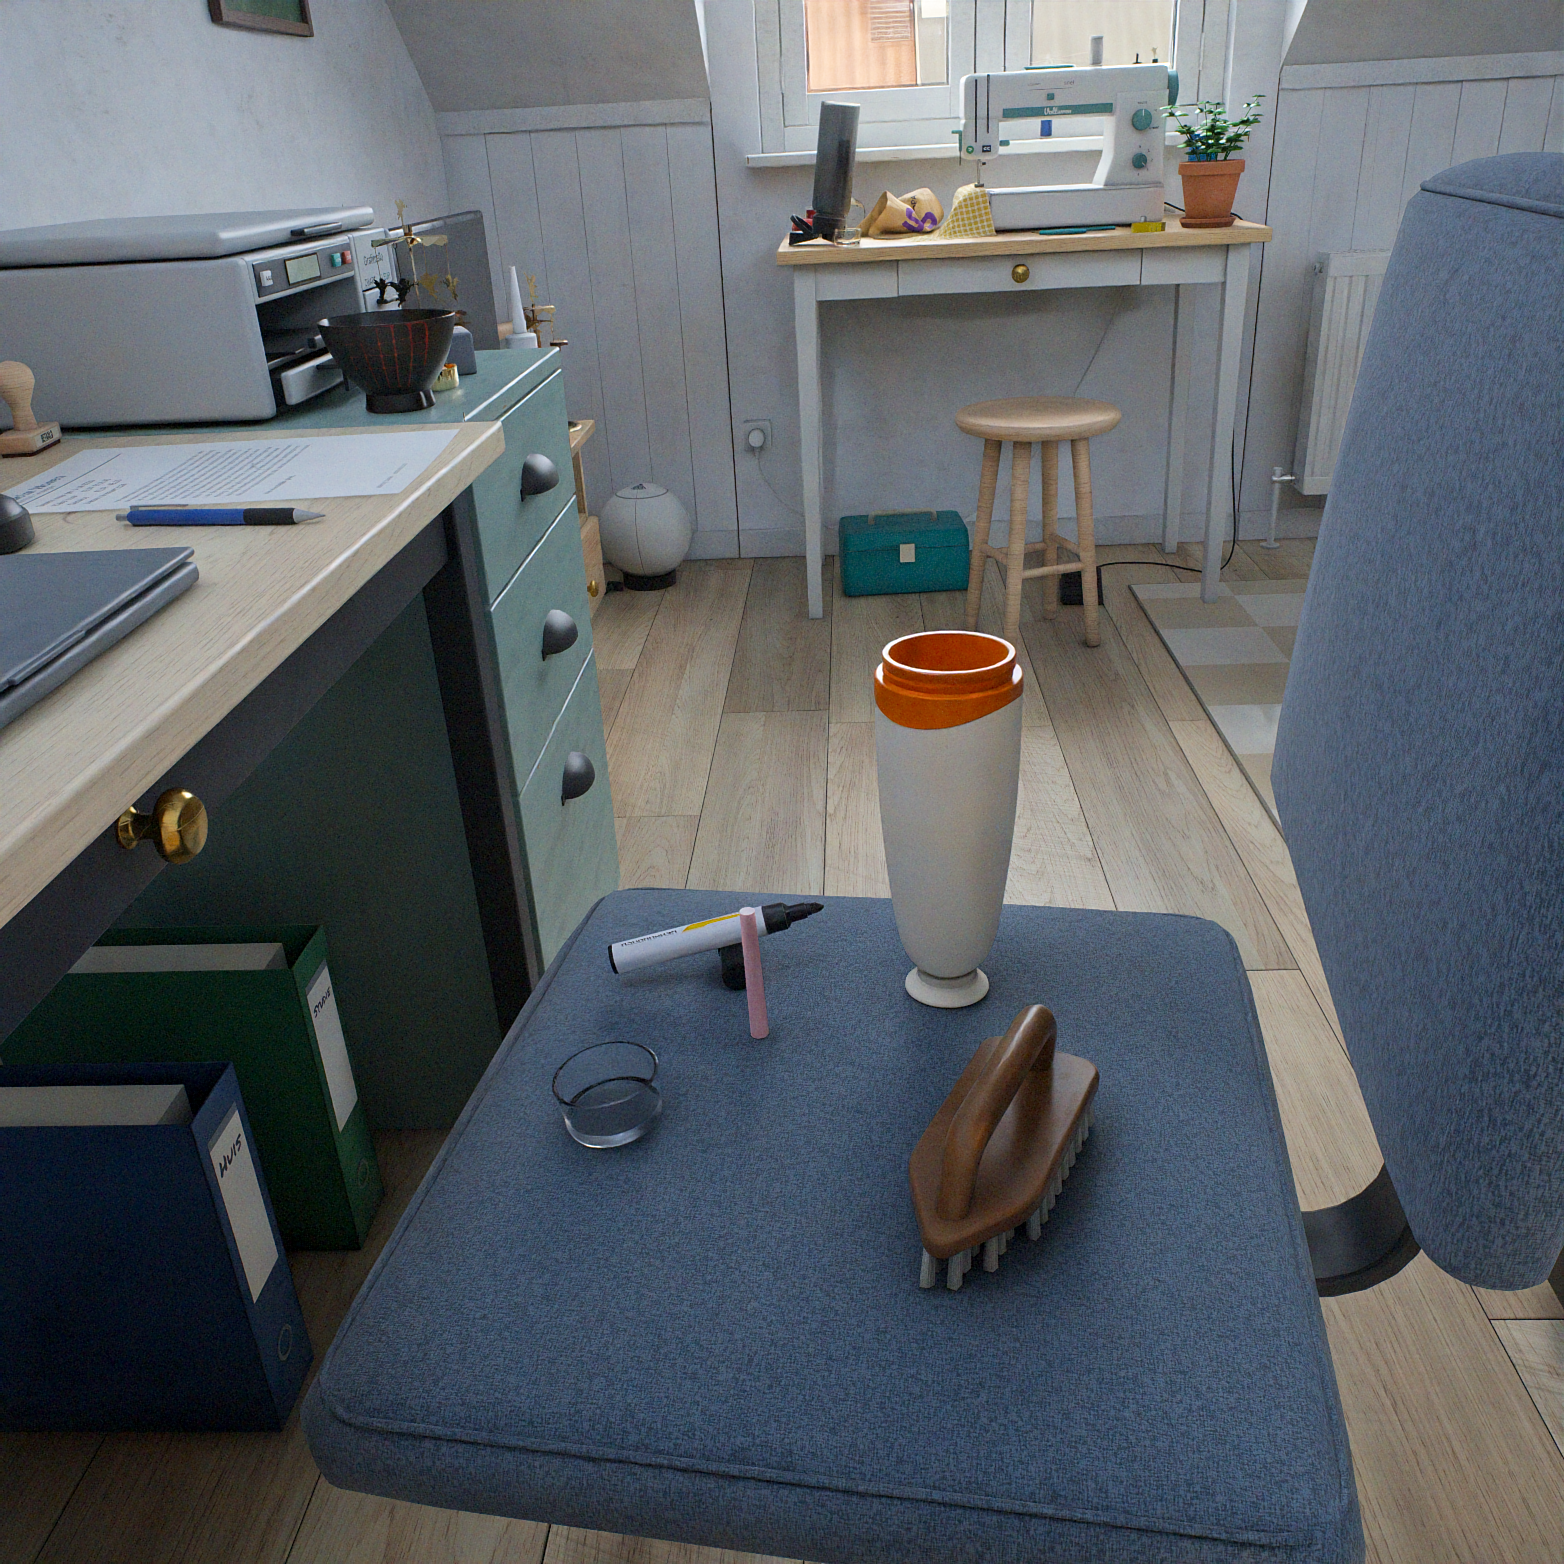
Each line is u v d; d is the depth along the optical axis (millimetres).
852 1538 522
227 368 1119
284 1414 1116
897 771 712
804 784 2164
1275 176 2930
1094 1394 540
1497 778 431
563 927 1441
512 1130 703
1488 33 2751
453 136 2959
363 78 2502
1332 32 2743
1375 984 520
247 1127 1064
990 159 2938
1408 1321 1157
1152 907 1778
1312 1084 1443
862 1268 601
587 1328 583
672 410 3195
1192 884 1826
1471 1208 443
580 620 1571
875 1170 657
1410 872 494
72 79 1560
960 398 3158
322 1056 1212
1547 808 398
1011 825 733
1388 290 650
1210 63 2895
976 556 2688
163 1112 1007
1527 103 2852
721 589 3112
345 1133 1261
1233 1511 501
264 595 699
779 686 2550
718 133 2936
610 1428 545
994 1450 522
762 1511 527
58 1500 1065
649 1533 544
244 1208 1054
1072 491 3241
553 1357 572
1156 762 2174
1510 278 481
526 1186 661
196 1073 1046
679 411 3196
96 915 576
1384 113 2870
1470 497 479
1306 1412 534
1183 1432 525
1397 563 548
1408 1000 483
